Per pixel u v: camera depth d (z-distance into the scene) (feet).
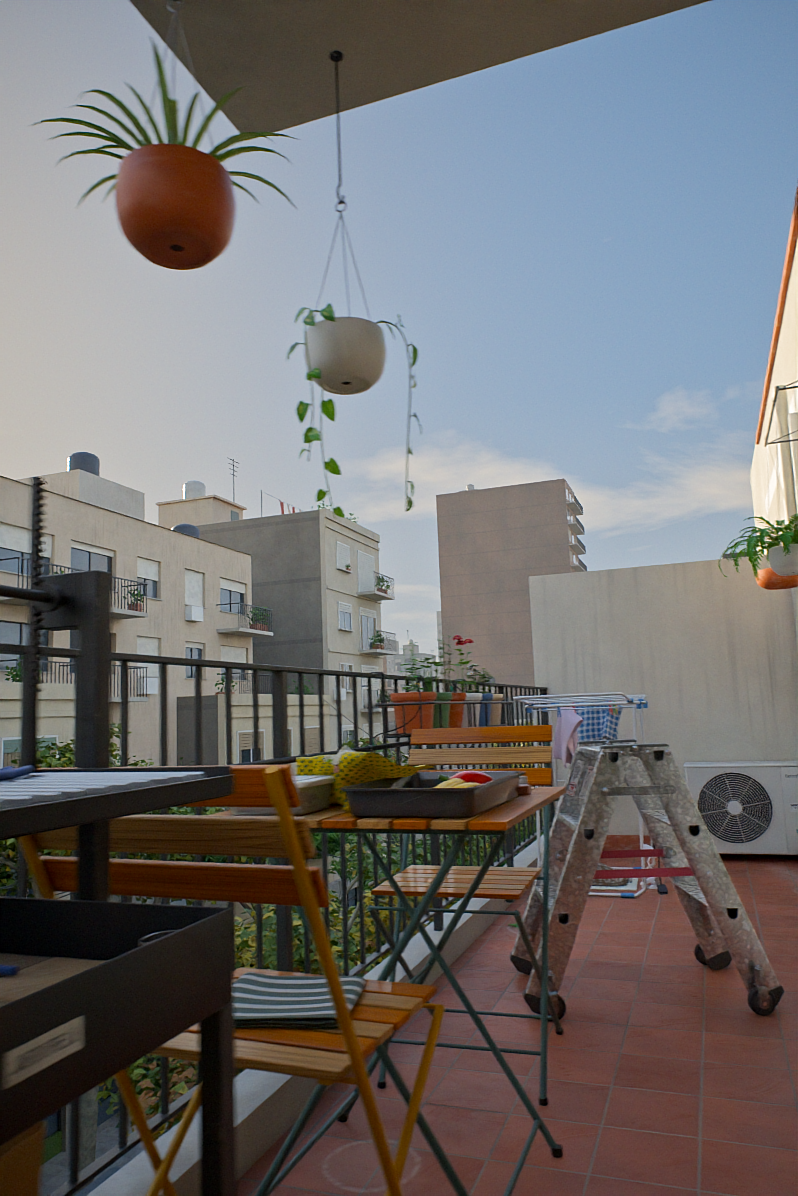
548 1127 5.954
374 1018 3.847
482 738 8.035
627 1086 6.545
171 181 4.113
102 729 2.953
